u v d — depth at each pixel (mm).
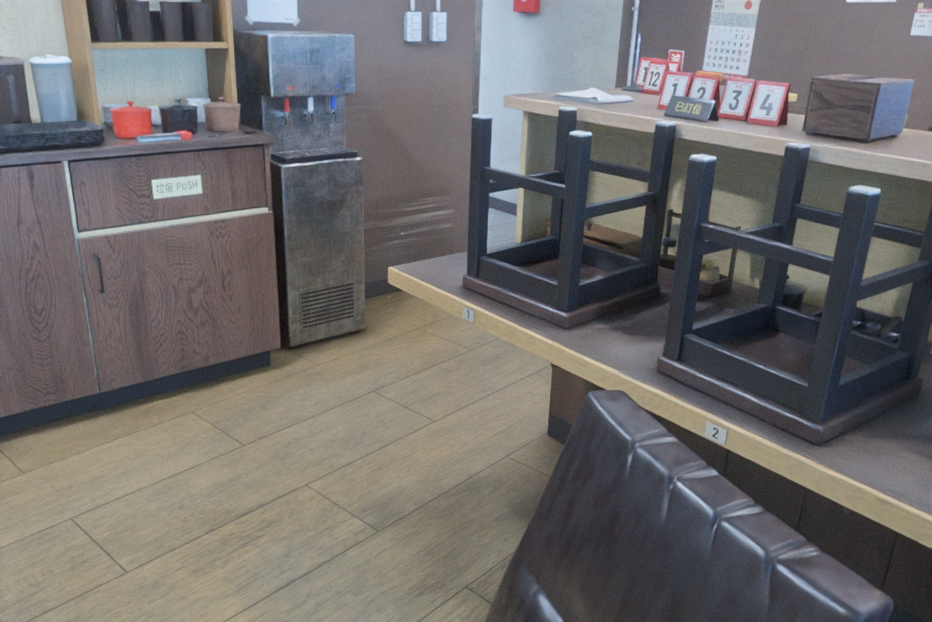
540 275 1738
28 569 2005
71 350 2590
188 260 2745
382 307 3782
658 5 4266
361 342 3390
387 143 3698
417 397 2936
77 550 2078
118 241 2580
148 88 2958
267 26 3185
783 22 3754
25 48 2677
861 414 1312
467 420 2787
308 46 2983
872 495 1140
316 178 3112
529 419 2807
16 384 2516
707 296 1890
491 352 3334
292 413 2795
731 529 691
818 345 1227
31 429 2641
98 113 2669
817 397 1245
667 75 1942
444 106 3836
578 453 894
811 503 1969
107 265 2581
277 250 3175
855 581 624
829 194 1779
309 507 2284
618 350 1583
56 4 2695
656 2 4272
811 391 1252
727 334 1547
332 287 3308
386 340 3418
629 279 1802
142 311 2698
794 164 1503
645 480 790
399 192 3822
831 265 1194
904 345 1403
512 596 938
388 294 3951
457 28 3749
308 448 2582
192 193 2703
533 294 1745
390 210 3820
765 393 1330
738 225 1973
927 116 3354
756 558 662
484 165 1780
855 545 1900
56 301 2516
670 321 1453
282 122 3094
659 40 4305
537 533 929
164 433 2642
